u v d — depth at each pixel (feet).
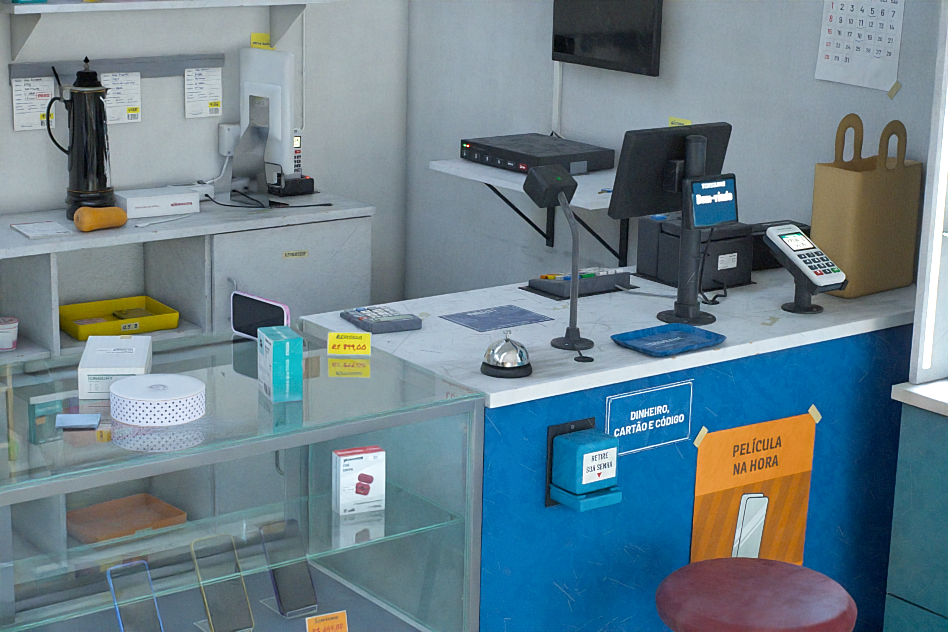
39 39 14.230
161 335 14.260
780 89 12.776
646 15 13.418
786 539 11.084
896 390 10.699
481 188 15.750
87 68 14.016
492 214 15.672
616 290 11.602
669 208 10.991
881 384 11.326
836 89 12.362
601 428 9.931
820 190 11.577
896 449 11.559
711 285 11.674
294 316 14.833
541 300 11.321
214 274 14.293
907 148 11.938
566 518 9.916
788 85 12.710
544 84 14.869
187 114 15.129
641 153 10.626
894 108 11.981
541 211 15.123
